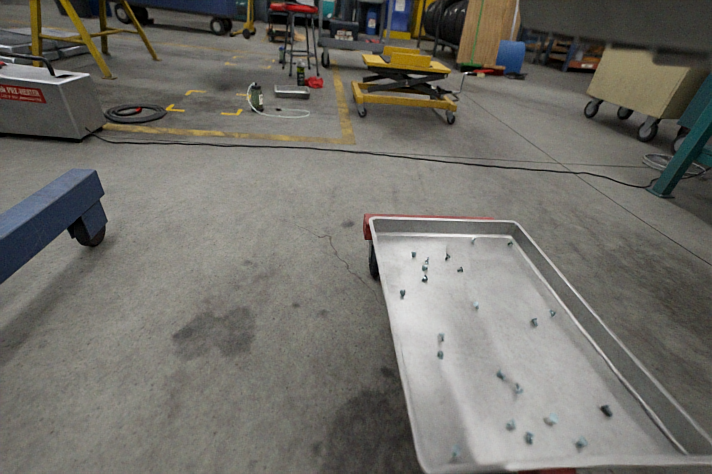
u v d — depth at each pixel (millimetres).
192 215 1068
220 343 704
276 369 670
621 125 2649
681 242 1249
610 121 2729
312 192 1268
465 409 470
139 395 603
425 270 708
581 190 1548
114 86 2095
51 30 2653
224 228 1030
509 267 746
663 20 251
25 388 601
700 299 993
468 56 4114
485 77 3949
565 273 1024
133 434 554
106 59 2636
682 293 1006
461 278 699
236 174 1323
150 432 558
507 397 492
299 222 1098
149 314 745
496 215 1273
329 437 577
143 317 737
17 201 1034
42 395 593
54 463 518
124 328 711
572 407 491
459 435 441
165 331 714
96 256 876
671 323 898
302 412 607
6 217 680
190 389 620
